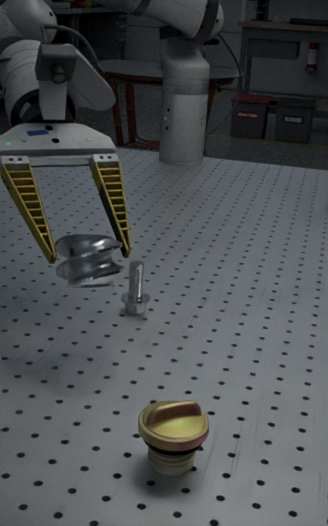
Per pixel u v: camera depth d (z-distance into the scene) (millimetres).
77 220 1026
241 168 1391
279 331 721
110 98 756
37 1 814
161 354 662
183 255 914
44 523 447
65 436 534
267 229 1033
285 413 580
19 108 762
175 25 1247
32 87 716
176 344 683
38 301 758
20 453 514
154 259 894
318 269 892
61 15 6586
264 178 1320
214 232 1008
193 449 490
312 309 776
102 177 684
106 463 507
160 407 488
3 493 471
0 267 843
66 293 782
